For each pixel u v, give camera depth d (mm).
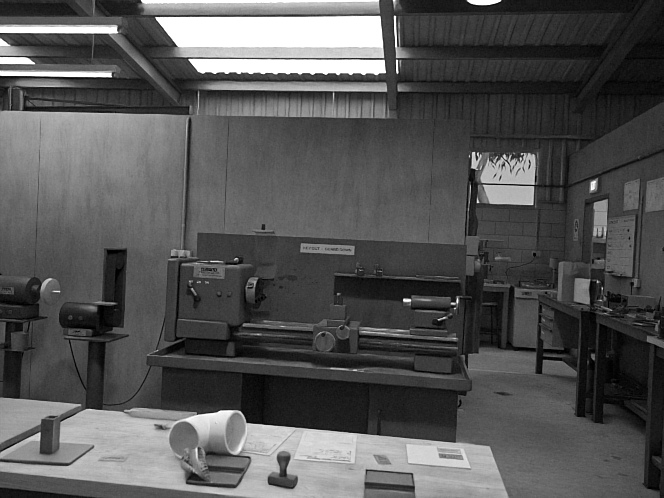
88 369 3210
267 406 3170
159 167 3521
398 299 3155
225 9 6928
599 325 4809
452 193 3276
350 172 3357
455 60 8034
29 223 3642
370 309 3177
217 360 2691
